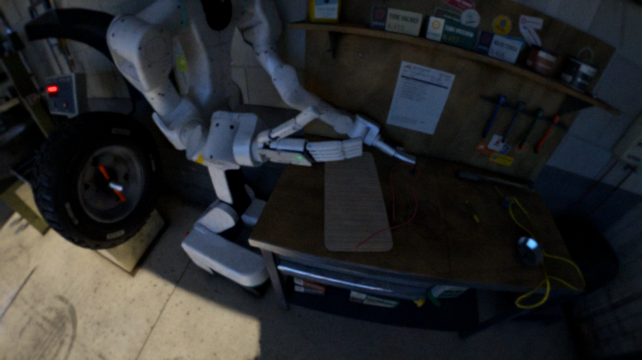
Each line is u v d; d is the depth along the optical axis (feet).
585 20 1.455
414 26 1.877
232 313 4.080
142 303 3.893
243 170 4.719
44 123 3.995
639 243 2.321
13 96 3.045
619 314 2.325
